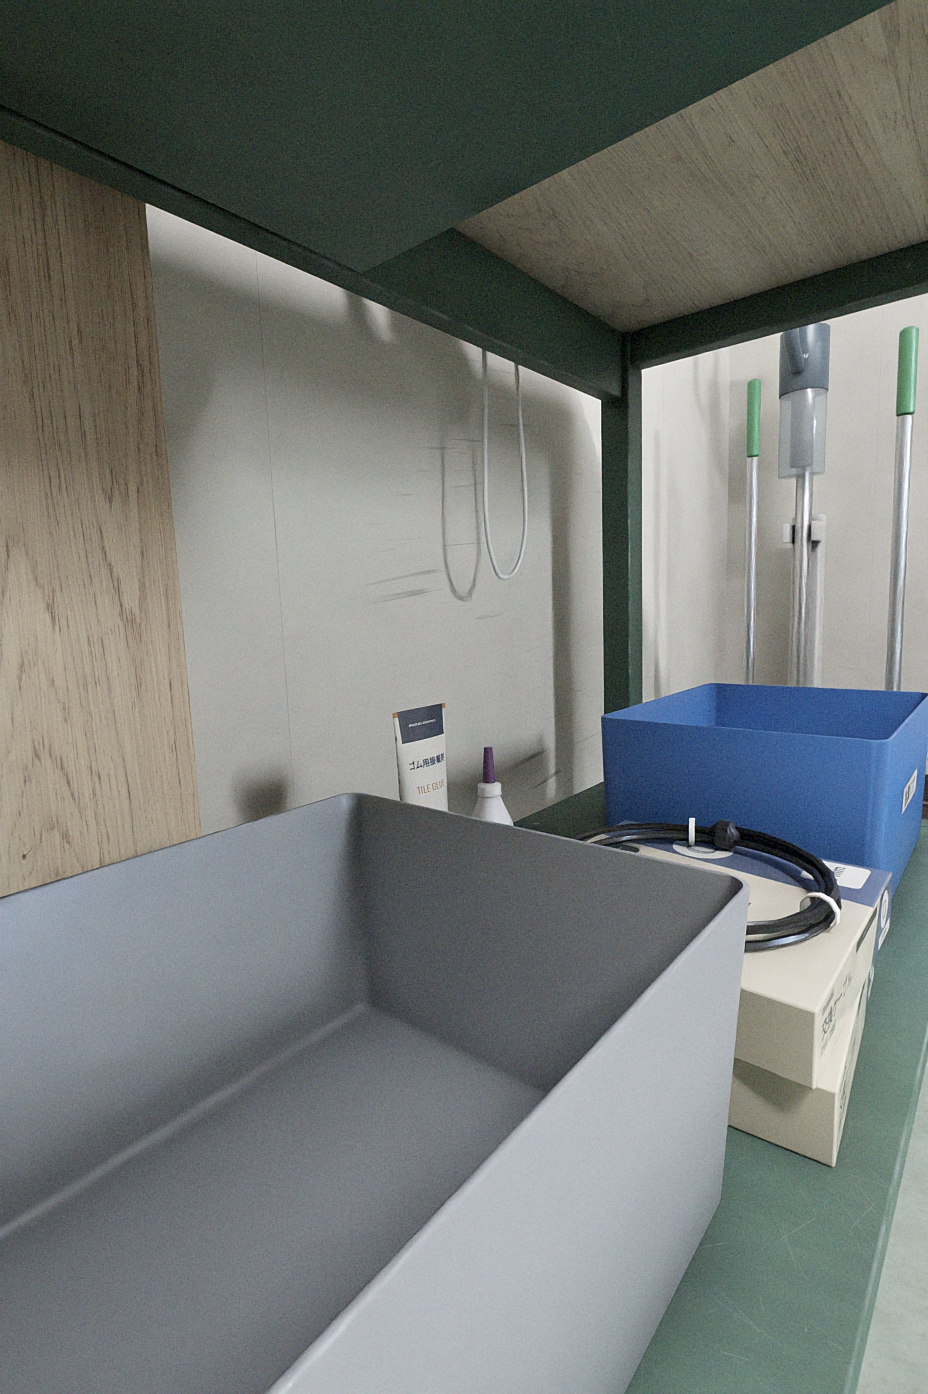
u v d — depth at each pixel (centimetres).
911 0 41.9
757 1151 32.9
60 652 47.3
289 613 67.7
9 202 43.6
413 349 79.0
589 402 110.5
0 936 29.4
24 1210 30.1
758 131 53.3
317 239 46.0
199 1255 28.3
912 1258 45.8
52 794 47.4
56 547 46.8
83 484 47.9
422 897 41.2
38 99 32.8
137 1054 34.0
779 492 155.4
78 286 46.9
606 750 64.3
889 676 109.6
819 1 28.9
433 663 84.7
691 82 33.2
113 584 49.8
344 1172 32.2
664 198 61.7
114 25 28.9
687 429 141.9
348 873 44.5
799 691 80.2
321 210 42.7
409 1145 33.7
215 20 28.8
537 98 33.9
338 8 28.4
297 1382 10.6
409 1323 12.7
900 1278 44.5
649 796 62.1
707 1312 25.6
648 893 31.6
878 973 47.8
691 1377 23.5
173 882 35.4
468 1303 14.3
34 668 46.1
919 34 44.5
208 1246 28.7
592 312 85.5
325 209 42.6
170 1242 28.9
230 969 37.9
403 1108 36.2
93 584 48.7
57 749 47.5
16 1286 27.2
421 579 82.2
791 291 79.2
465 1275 14.1
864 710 76.0
